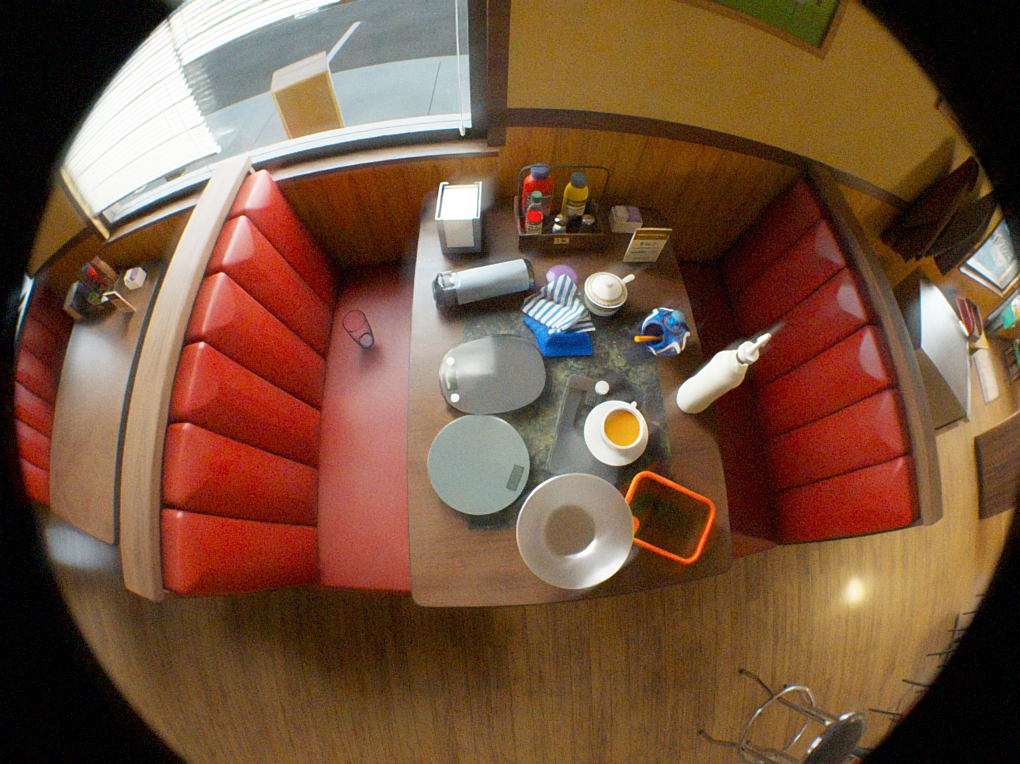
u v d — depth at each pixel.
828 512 0.901
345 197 1.105
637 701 1.294
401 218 1.239
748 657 1.353
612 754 1.188
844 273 0.867
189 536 0.567
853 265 0.876
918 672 1.110
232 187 0.787
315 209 1.127
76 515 0.697
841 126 0.775
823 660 1.309
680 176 1.104
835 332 0.920
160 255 1.106
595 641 1.398
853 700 1.164
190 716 0.986
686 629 1.416
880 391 0.773
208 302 0.718
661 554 0.788
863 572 1.477
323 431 1.200
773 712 1.221
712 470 0.914
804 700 1.043
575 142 0.992
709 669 1.342
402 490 1.147
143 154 0.665
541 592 0.804
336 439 1.187
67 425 0.806
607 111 0.886
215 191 0.774
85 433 0.813
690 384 0.890
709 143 0.955
